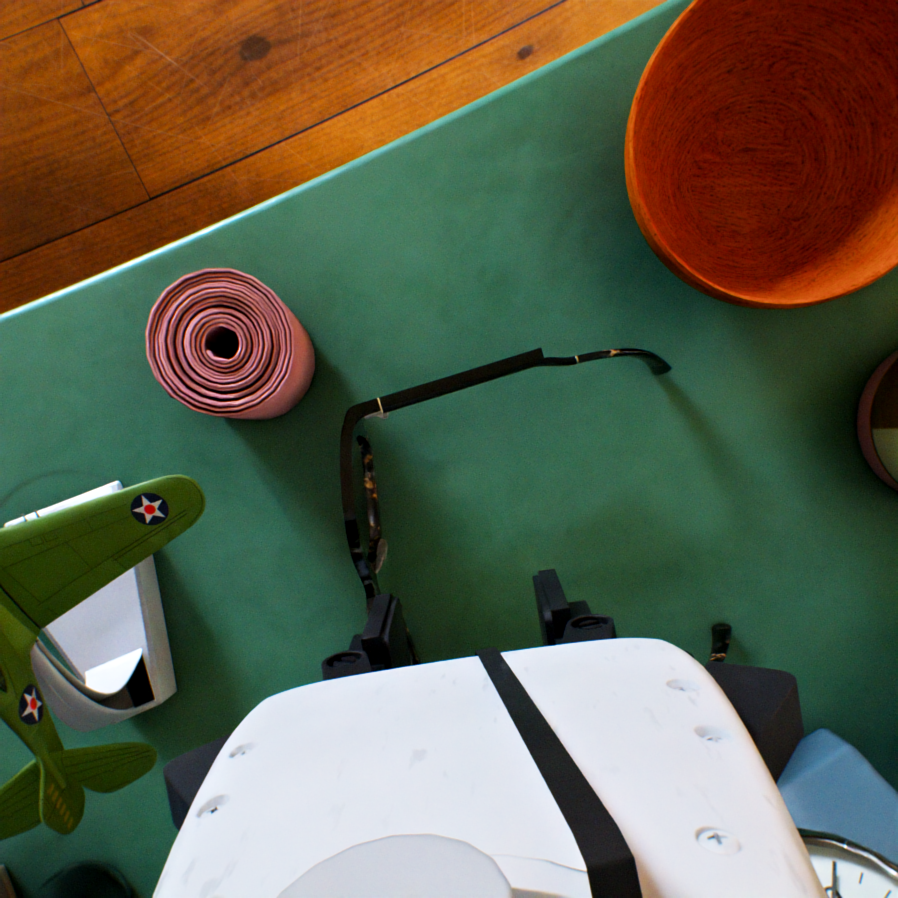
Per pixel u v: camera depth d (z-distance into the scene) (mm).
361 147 1095
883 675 382
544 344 368
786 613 379
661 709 144
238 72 1084
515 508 371
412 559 371
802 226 357
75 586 274
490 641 374
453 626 373
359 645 240
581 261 367
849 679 381
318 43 1087
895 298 374
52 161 1081
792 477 376
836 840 332
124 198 1086
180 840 135
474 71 1096
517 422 369
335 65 1089
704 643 378
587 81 363
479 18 1093
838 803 351
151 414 363
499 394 369
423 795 125
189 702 370
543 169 364
